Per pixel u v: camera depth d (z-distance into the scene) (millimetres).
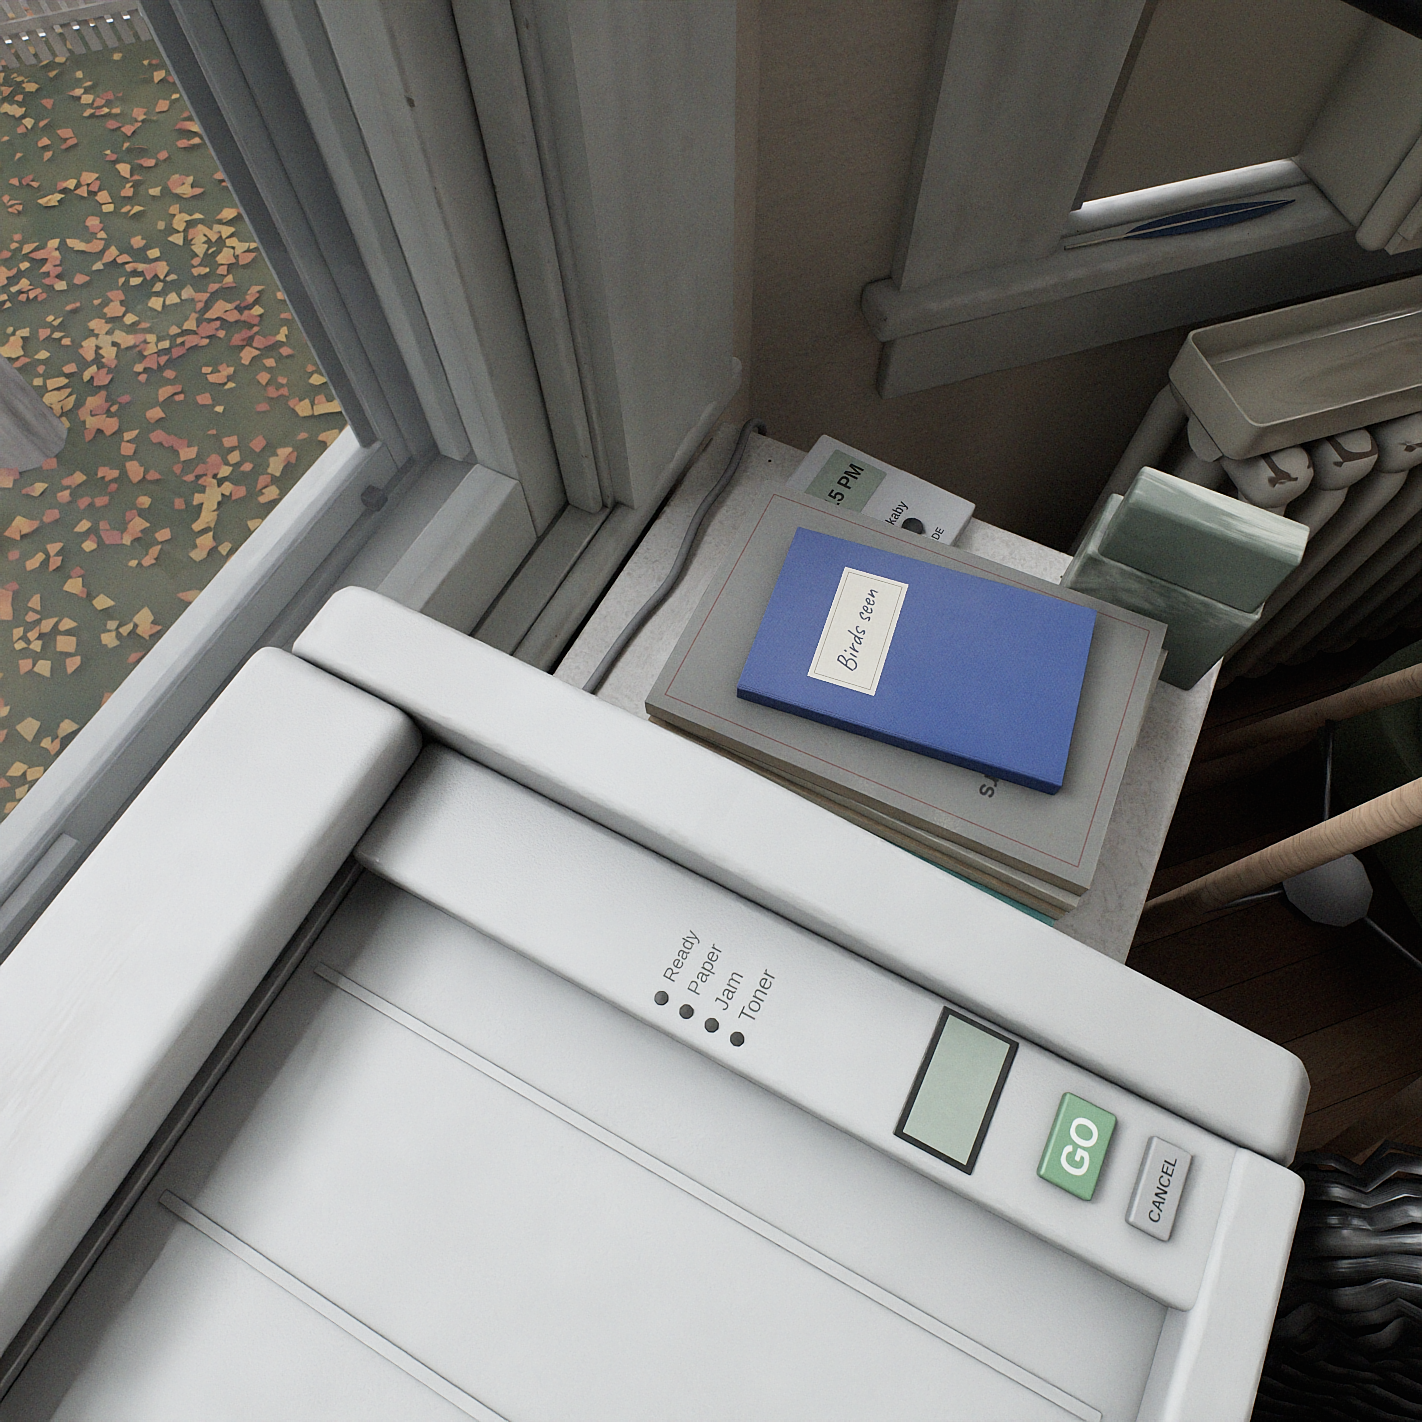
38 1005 274
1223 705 1364
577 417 552
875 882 293
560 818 322
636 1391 265
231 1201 288
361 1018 311
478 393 518
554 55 376
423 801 325
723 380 675
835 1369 267
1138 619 499
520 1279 278
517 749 308
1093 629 483
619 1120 297
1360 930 1220
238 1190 289
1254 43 673
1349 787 1069
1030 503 1114
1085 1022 282
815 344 777
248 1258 280
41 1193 253
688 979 298
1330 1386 386
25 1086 264
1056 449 1028
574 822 321
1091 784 458
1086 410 980
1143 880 539
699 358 628
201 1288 278
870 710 464
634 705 592
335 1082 303
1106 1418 261
